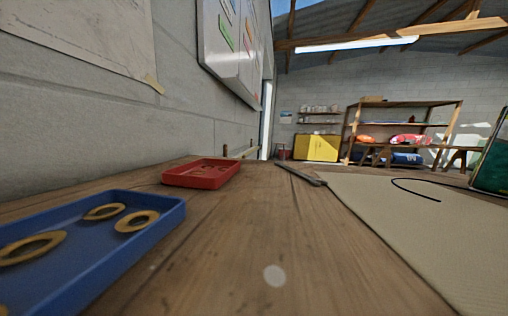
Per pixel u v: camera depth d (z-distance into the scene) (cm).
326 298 6.3
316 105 343.8
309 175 22.6
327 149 337.4
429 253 8.7
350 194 16.6
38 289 6.1
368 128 337.5
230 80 51.0
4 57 12.8
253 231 10.3
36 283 6.3
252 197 15.6
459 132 302.5
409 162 294.8
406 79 301.7
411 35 182.7
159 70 28.3
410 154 301.7
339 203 14.8
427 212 13.4
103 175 20.9
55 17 15.2
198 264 7.7
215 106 53.0
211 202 14.3
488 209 14.2
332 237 10.0
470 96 285.9
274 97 348.9
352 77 321.5
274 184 19.6
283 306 5.9
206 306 5.9
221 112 58.7
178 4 31.3
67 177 17.4
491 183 17.8
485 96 281.2
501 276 7.4
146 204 12.5
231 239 9.5
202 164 27.9
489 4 188.5
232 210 13.0
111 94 20.9
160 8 27.2
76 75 17.2
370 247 9.2
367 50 298.2
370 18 206.4
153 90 27.5
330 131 357.0
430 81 294.0
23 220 8.5
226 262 7.9
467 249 9.1
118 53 21.1
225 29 50.4
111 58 20.3
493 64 268.8
